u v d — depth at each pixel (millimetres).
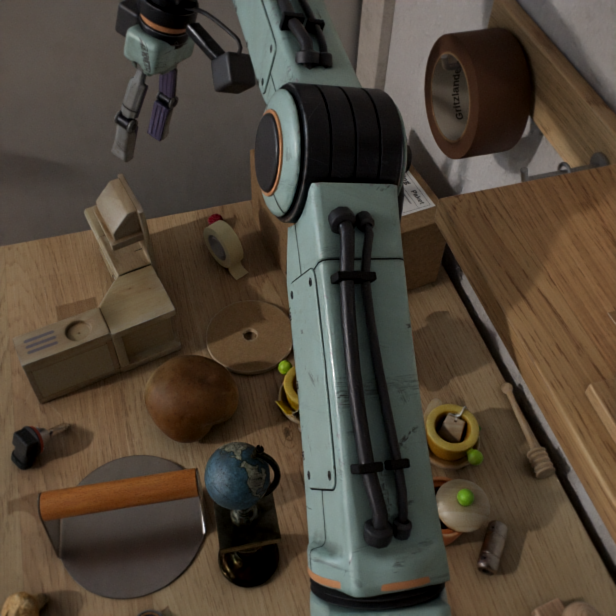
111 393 790
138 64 583
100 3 892
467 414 742
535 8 640
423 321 862
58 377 760
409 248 825
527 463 753
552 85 610
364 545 309
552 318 373
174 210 1183
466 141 657
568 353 360
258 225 944
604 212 422
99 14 901
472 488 672
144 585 664
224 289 883
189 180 1147
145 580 667
